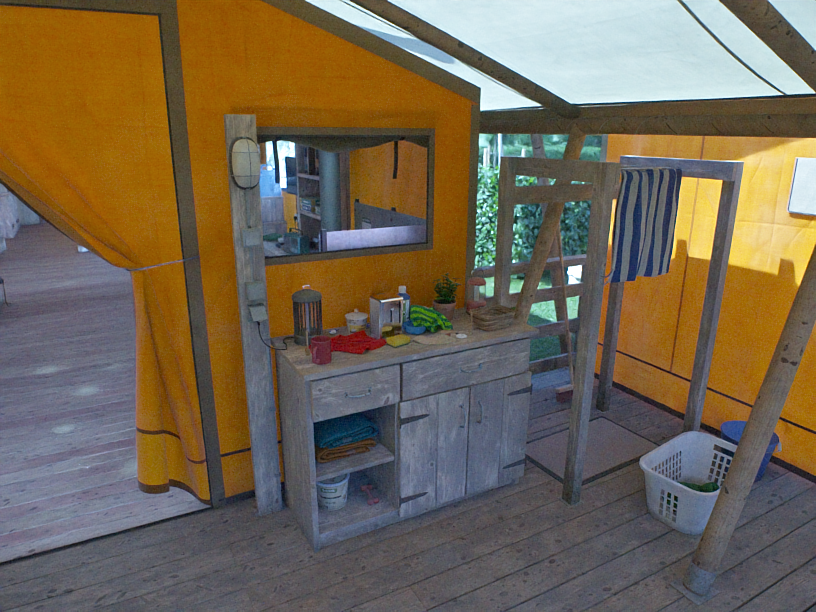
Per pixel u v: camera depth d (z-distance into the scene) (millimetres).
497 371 2712
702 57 2182
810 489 2968
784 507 2823
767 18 1692
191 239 2434
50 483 2987
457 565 2455
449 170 2958
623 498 2913
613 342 3690
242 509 2809
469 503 2873
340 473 2475
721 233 2914
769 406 2154
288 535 2629
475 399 2691
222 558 2476
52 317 5743
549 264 3913
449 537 2626
